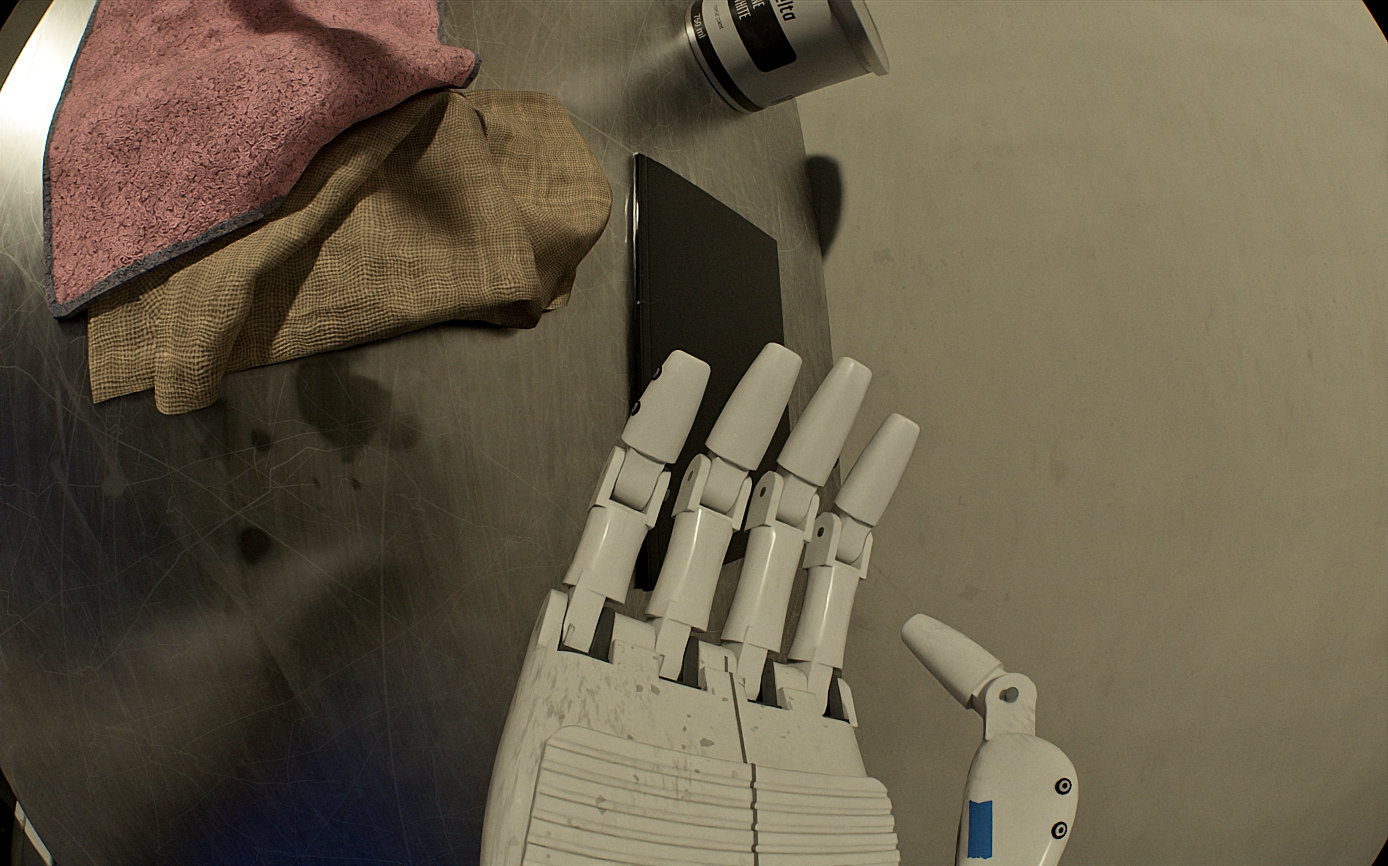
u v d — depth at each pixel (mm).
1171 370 267
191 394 77
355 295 112
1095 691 306
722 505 120
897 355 412
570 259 169
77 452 51
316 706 101
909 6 347
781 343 332
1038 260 329
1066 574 330
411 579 133
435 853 119
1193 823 202
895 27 362
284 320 99
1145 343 280
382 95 96
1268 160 159
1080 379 318
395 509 131
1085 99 271
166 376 71
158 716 59
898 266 403
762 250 318
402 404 134
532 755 65
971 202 356
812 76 272
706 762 72
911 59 361
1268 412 206
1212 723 220
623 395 215
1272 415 203
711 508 121
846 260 431
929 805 397
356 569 119
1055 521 337
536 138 167
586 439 197
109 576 57
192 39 53
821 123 427
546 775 58
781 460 126
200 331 75
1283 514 195
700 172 272
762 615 111
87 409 54
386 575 127
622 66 216
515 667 161
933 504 401
